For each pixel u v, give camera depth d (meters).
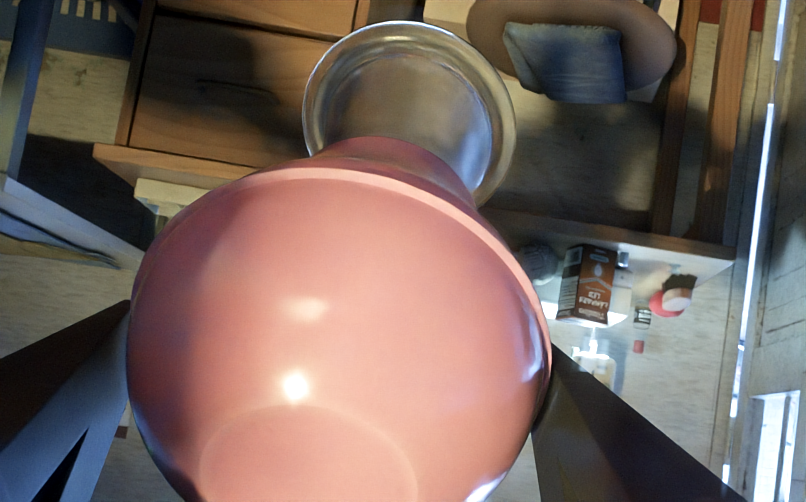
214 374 0.084
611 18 1.203
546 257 1.286
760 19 1.863
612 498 0.093
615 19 1.205
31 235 1.376
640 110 1.821
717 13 1.856
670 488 0.092
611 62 1.276
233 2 1.274
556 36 1.212
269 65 1.270
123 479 1.668
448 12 1.541
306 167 0.092
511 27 1.224
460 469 0.093
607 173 1.803
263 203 0.090
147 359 0.089
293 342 0.083
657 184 1.742
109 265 1.596
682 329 1.785
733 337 1.790
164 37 1.261
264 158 1.256
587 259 1.286
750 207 1.819
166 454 0.091
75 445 0.097
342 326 0.084
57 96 1.726
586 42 1.209
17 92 1.158
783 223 1.689
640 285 1.540
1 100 1.155
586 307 1.283
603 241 1.260
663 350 1.777
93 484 0.104
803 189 1.616
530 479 1.731
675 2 1.563
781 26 2.034
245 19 1.274
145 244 1.663
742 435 1.707
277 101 1.256
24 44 1.164
